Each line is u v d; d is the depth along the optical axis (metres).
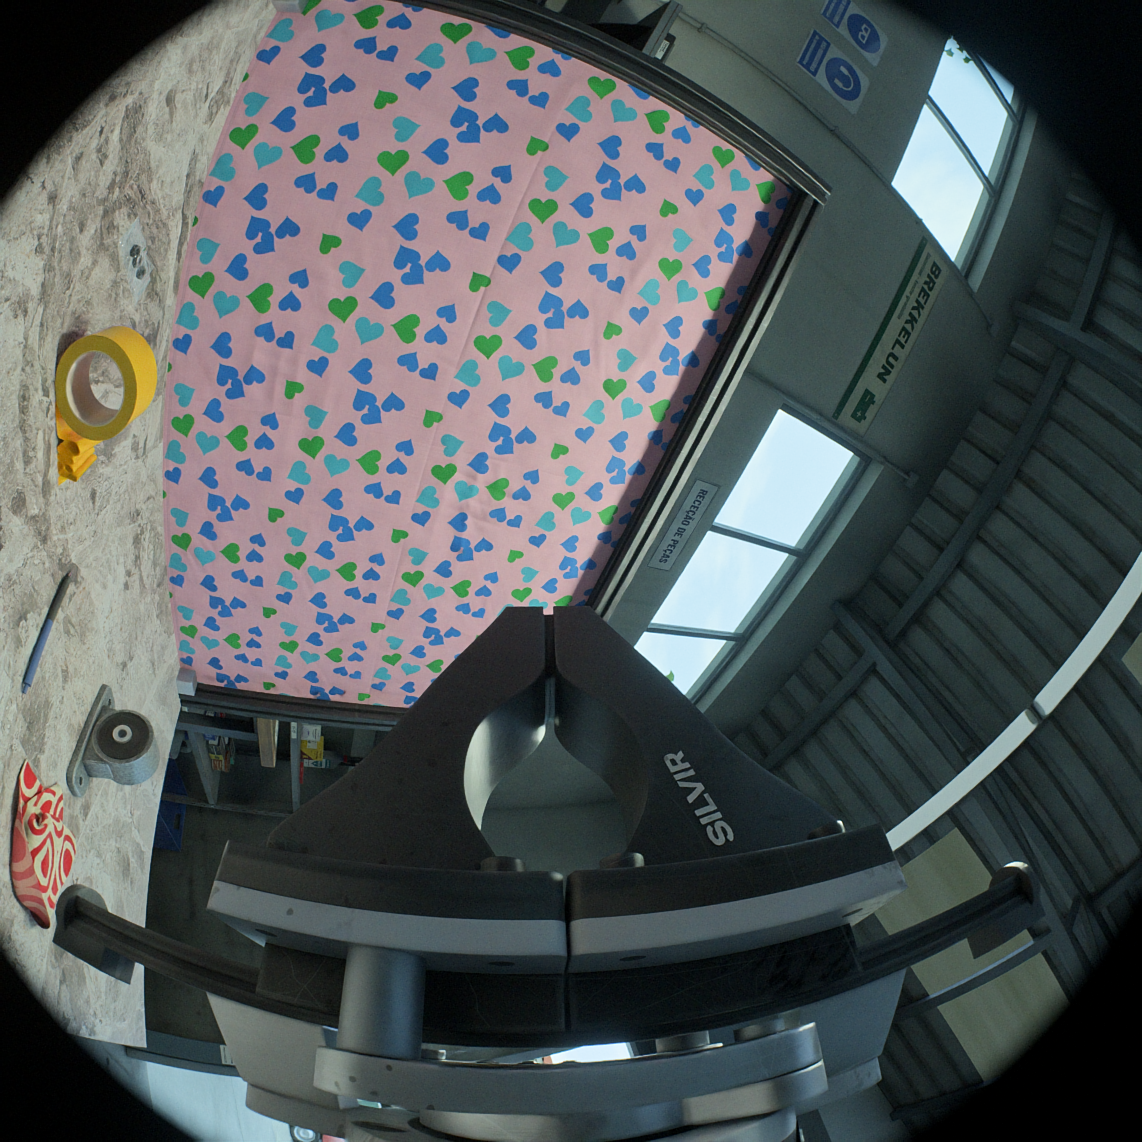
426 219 0.498
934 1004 1.603
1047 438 1.626
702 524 1.894
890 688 2.435
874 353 1.566
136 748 0.400
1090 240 1.098
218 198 0.390
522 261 0.564
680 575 2.040
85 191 0.175
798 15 0.685
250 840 2.125
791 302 1.377
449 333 0.601
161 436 0.542
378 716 0.974
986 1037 1.237
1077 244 1.180
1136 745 1.113
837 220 1.200
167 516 0.619
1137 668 1.178
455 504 0.764
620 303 0.632
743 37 0.759
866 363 1.588
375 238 0.495
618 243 0.575
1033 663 1.708
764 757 3.124
